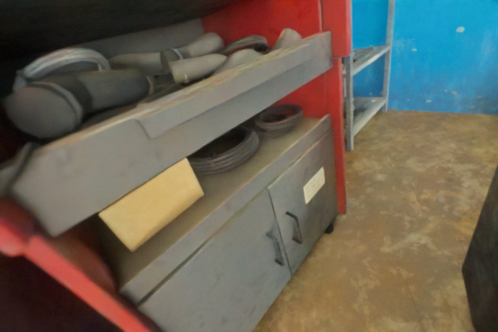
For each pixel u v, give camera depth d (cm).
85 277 27.4
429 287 71.5
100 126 27.2
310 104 73.7
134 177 30.2
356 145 150.6
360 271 81.0
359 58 141.0
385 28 156.0
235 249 50.5
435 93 155.8
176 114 29.8
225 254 48.5
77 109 30.9
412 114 166.7
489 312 53.5
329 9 54.6
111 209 38.7
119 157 28.4
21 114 28.0
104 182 27.8
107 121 28.8
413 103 168.5
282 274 69.4
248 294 58.3
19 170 20.0
